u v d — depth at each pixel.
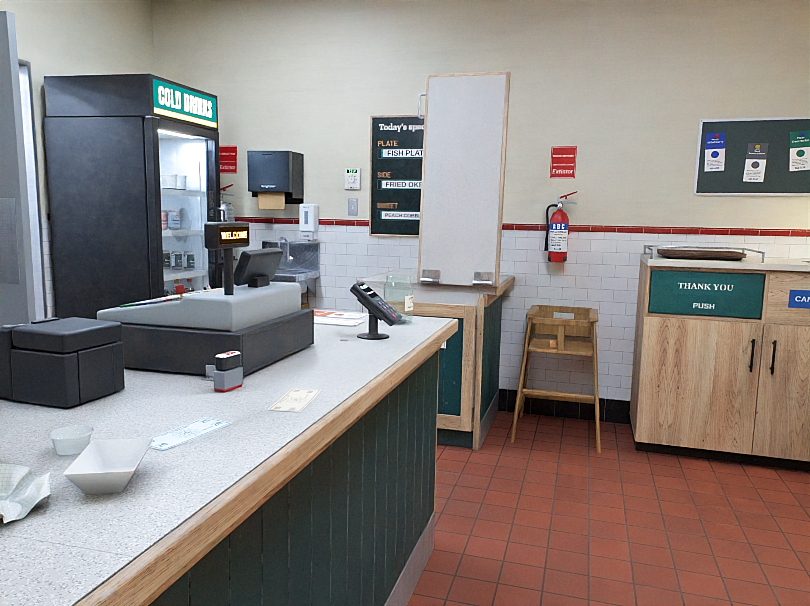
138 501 0.856
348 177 4.343
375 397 1.461
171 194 3.858
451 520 2.750
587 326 3.592
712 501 3.006
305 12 4.303
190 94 3.857
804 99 3.604
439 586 2.269
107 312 1.553
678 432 3.486
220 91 4.542
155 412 1.225
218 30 4.487
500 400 4.275
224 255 1.512
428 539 2.417
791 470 3.407
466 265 3.442
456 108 3.421
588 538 2.629
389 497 1.885
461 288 3.490
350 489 1.553
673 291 3.422
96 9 4.114
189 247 4.277
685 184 3.814
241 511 0.903
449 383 3.533
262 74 4.441
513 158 4.059
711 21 3.675
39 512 0.824
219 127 4.580
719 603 2.222
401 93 4.198
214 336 1.461
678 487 3.148
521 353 4.203
